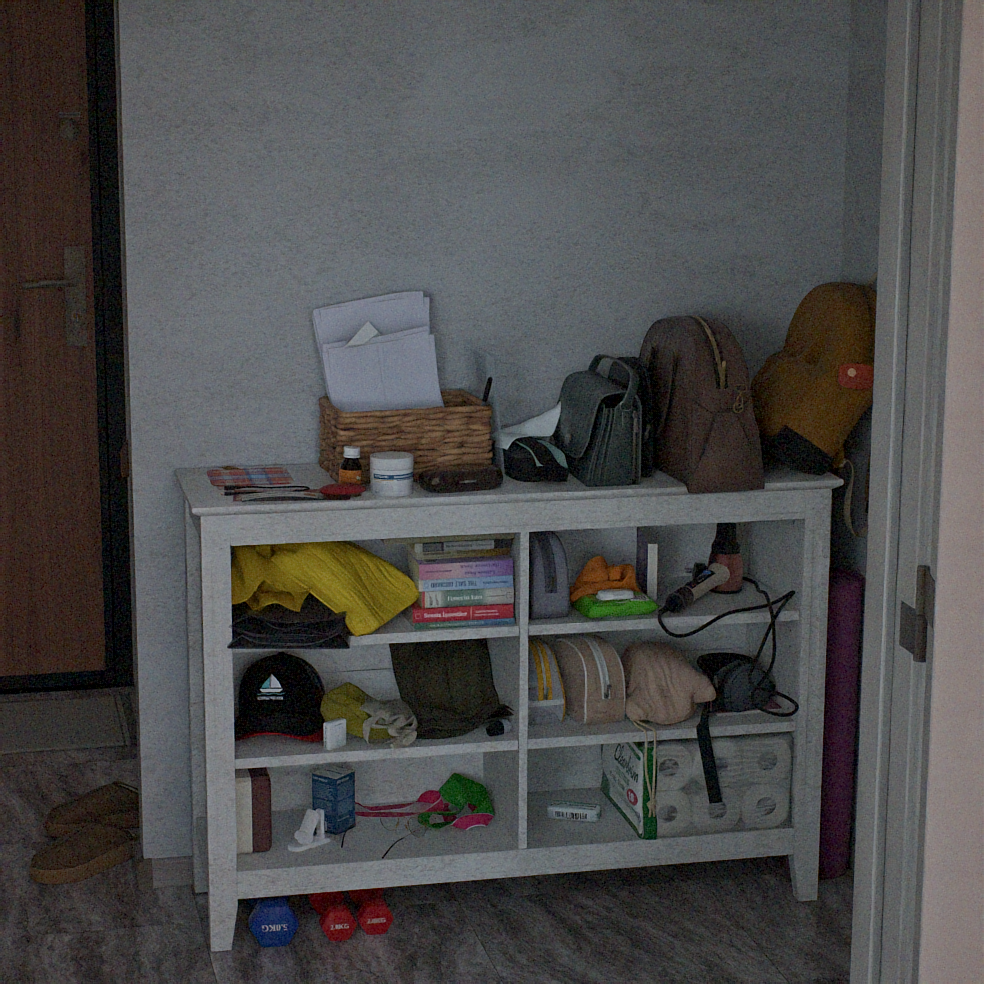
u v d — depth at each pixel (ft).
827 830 15.169
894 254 7.012
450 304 14.742
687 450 13.930
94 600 19.269
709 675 15.245
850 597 14.886
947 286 6.634
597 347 15.020
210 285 14.375
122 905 14.766
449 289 14.721
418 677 14.739
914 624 7.079
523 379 14.953
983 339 6.616
